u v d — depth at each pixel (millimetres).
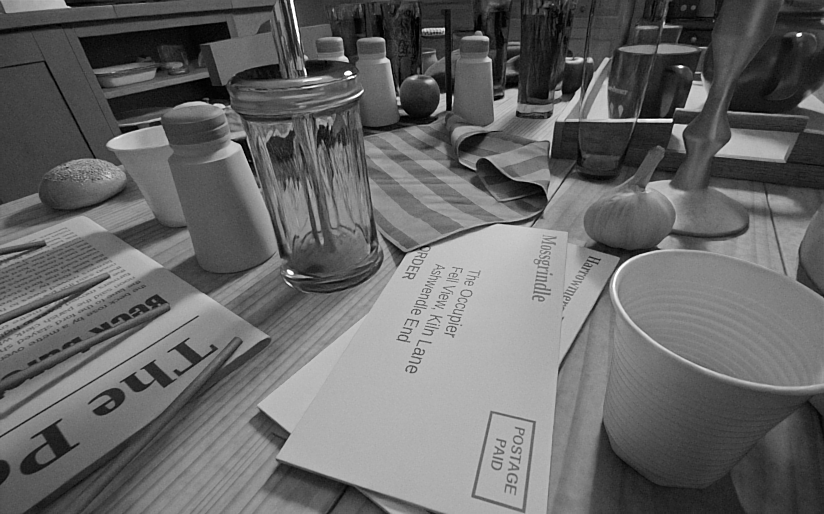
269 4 1871
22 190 1310
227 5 1706
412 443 172
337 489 164
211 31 1838
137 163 319
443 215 340
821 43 461
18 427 190
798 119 344
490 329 227
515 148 461
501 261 281
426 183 411
